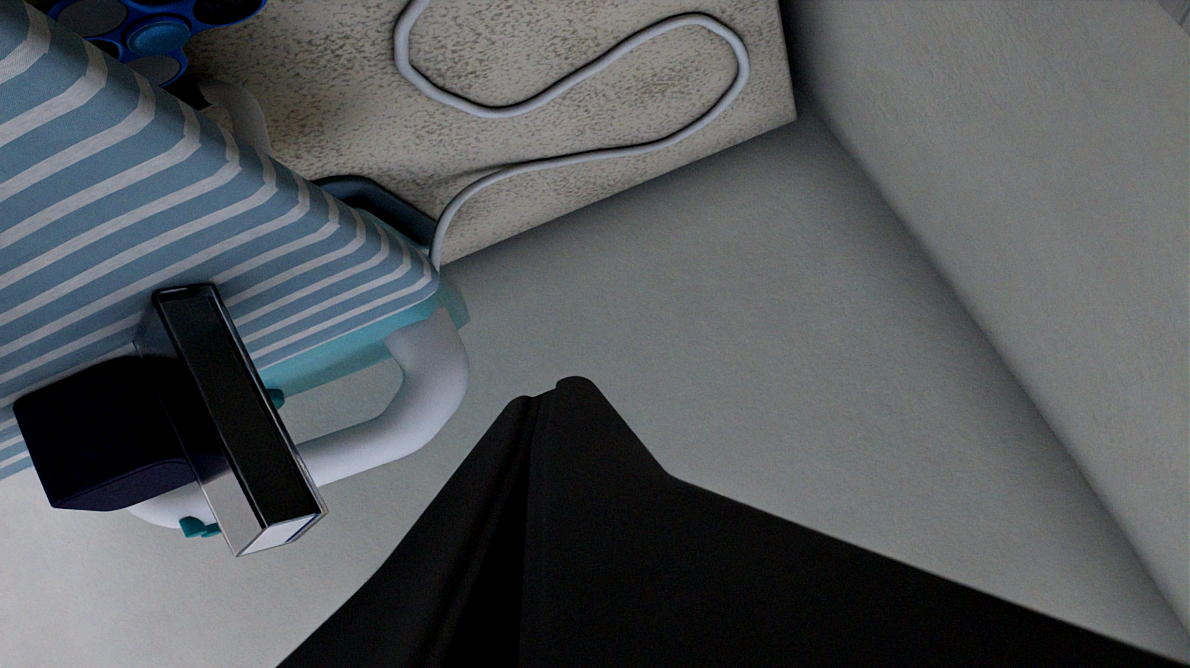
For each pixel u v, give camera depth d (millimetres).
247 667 715
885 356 687
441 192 631
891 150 605
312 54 450
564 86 550
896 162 612
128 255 335
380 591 53
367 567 717
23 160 264
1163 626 616
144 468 396
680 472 694
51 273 327
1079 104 332
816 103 713
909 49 458
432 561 54
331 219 373
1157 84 276
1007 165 436
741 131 707
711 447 694
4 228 291
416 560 55
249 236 356
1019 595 637
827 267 708
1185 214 309
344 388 750
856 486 671
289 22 422
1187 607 578
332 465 588
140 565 748
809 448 682
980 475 659
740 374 702
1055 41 318
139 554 750
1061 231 424
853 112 632
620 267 734
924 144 534
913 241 701
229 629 724
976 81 407
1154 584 623
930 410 674
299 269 397
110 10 358
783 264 713
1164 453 466
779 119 710
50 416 405
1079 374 524
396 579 53
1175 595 590
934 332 685
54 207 291
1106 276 406
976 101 422
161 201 312
